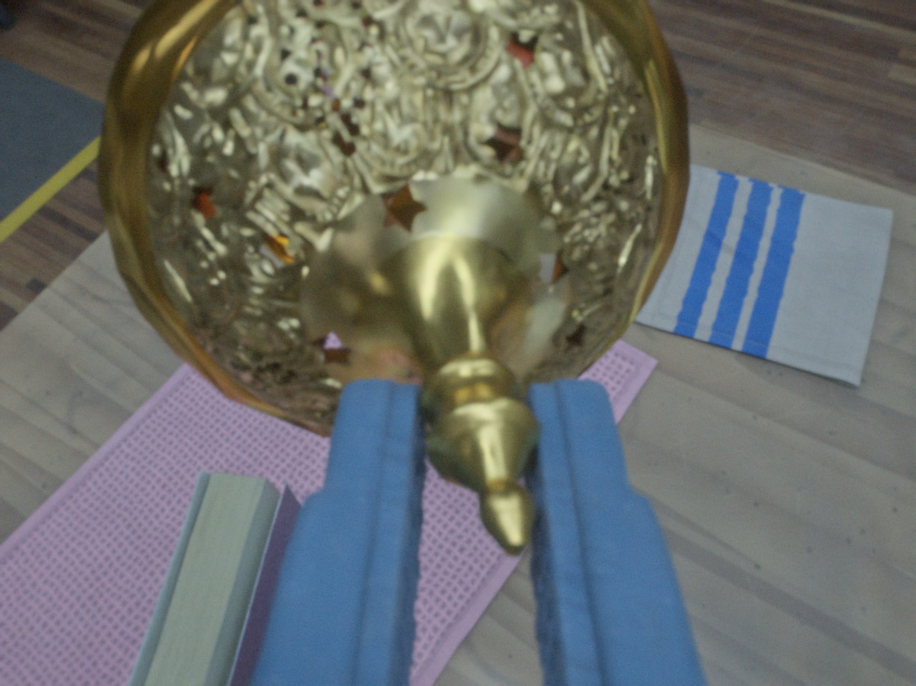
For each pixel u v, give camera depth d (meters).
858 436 0.450
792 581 0.410
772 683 0.385
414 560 0.080
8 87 2.138
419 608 0.422
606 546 0.070
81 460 0.499
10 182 1.920
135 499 0.477
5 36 2.283
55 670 0.425
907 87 1.758
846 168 1.648
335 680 0.060
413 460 0.086
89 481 0.487
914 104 1.727
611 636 0.063
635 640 0.062
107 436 0.507
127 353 0.542
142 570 0.451
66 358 0.546
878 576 0.407
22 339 0.560
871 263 0.507
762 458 0.449
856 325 0.484
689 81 1.850
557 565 0.070
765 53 1.873
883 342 0.481
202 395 0.513
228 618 0.328
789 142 1.707
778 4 1.968
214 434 0.496
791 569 0.414
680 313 0.504
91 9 2.310
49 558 0.462
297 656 0.062
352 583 0.067
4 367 0.548
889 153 1.658
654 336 0.502
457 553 0.436
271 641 0.063
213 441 0.493
